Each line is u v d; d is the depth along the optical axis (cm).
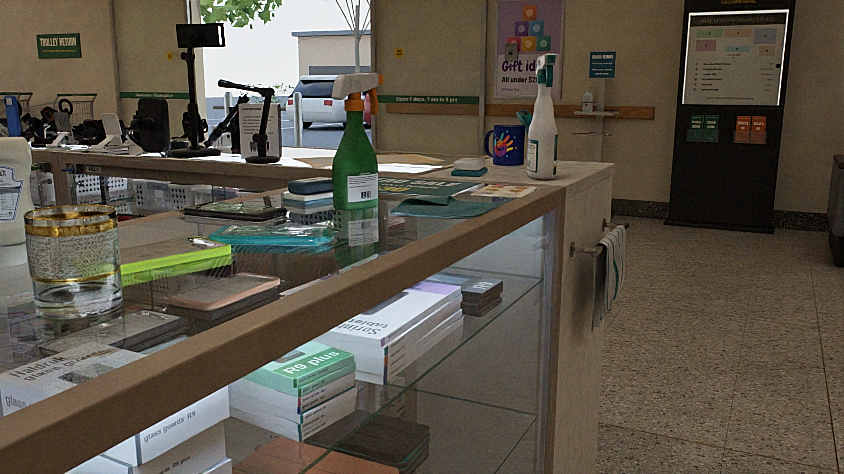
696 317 368.9
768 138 572.7
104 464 61.8
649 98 625.5
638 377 293.1
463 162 165.2
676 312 376.9
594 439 206.5
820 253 510.4
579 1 635.9
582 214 167.1
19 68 967.4
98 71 905.1
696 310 380.4
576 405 180.9
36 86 959.5
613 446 237.2
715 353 319.7
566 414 172.0
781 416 259.2
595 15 632.2
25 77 965.6
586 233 172.6
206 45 206.5
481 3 665.8
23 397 66.6
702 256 499.9
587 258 176.1
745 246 531.4
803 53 569.0
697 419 256.6
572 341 170.3
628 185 647.2
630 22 620.7
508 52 668.9
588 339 186.2
